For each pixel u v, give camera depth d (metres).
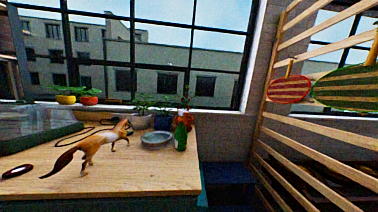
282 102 0.570
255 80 0.749
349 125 0.896
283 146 0.881
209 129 0.794
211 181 0.608
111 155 0.348
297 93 0.494
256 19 0.751
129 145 0.410
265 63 0.732
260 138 0.847
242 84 0.848
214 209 0.609
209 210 0.602
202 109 0.846
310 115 0.896
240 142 0.838
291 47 0.725
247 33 0.781
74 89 0.599
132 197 0.235
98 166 0.296
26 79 0.588
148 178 0.267
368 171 0.669
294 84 0.513
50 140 0.408
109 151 0.370
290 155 0.905
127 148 0.395
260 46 0.706
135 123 0.571
